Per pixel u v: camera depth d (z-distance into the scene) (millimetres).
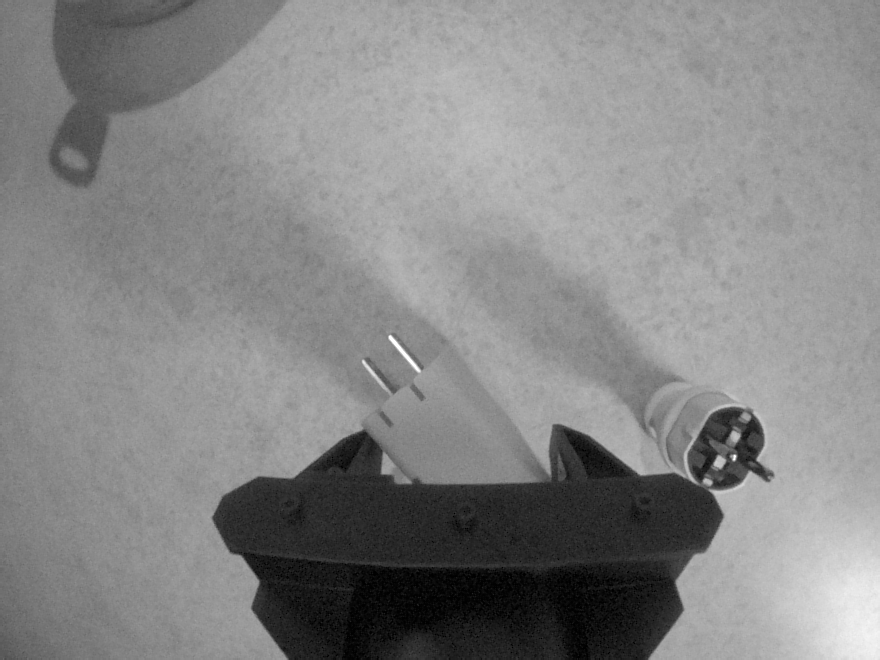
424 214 204
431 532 80
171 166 224
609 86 184
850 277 171
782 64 167
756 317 182
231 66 213
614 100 184
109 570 265
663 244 187
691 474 141
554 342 199
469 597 82
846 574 181
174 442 239
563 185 192
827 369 177
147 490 247
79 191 238
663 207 186
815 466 181
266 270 219
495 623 77
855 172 165
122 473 250
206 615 251
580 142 189
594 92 185
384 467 218
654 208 186
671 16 174
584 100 187
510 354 203
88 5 188
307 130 209
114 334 241
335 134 207
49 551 278
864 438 175
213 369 229
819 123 166
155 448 242
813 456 181
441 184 201
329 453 143
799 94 167
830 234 171
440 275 205
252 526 82
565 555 73
